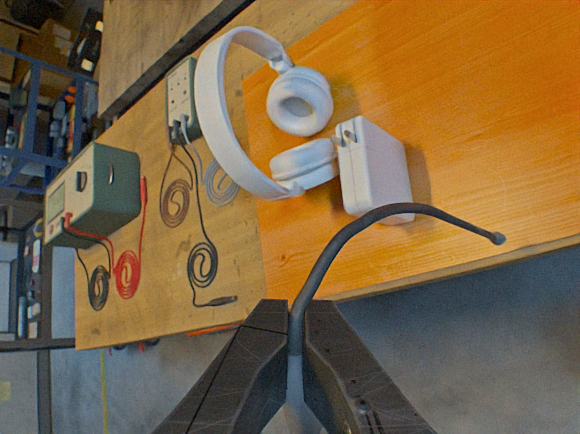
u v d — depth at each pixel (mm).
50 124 2193
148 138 718
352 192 317
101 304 741
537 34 321
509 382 980
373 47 428
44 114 3797
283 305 128
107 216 673
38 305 1659
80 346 784
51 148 2161
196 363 1766
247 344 112
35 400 2678
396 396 96
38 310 1650
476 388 1029
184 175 626
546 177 304
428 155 371
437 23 383
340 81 451
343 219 422
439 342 1113
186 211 604
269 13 554
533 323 967
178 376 1836
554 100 307
